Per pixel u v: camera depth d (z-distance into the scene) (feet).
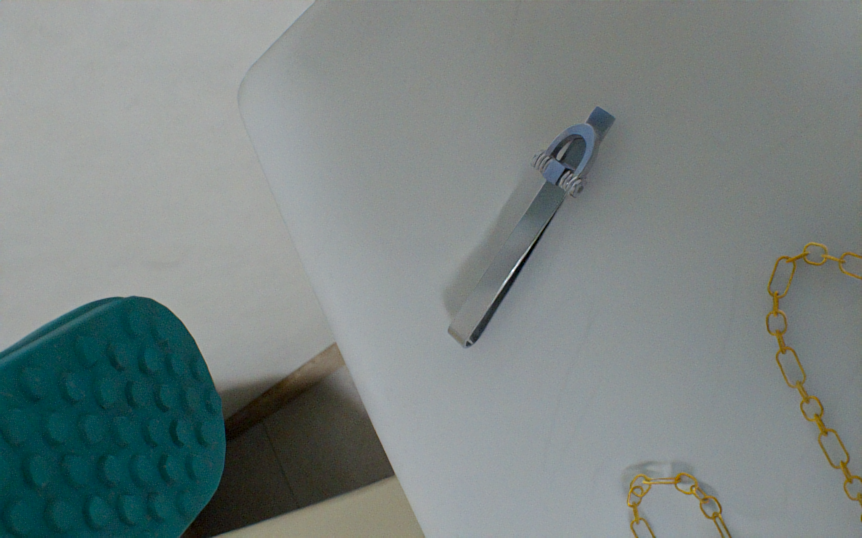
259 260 2.540
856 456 0.417
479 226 0.566
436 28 0.587
